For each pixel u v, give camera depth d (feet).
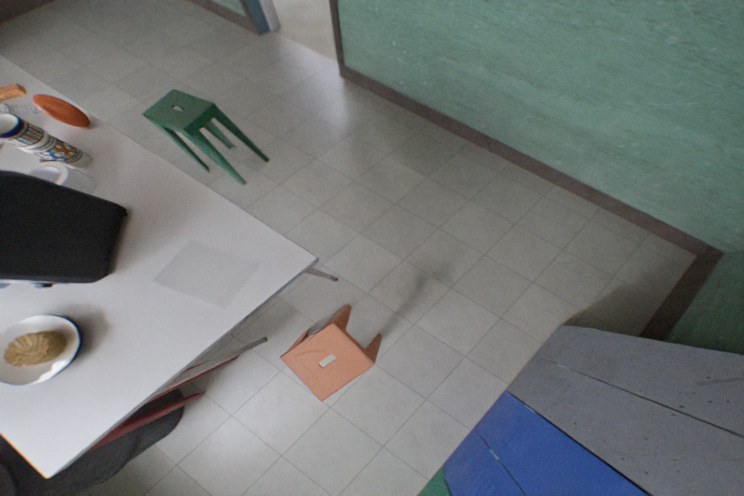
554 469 2.201
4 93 1.795
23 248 1.092
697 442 1.699
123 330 1.377
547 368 3.193
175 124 3.023
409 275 3.972
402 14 3.424
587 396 2.516
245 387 3.466
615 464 1.923
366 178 4.483
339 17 4.007
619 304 3.891
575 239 4.201
